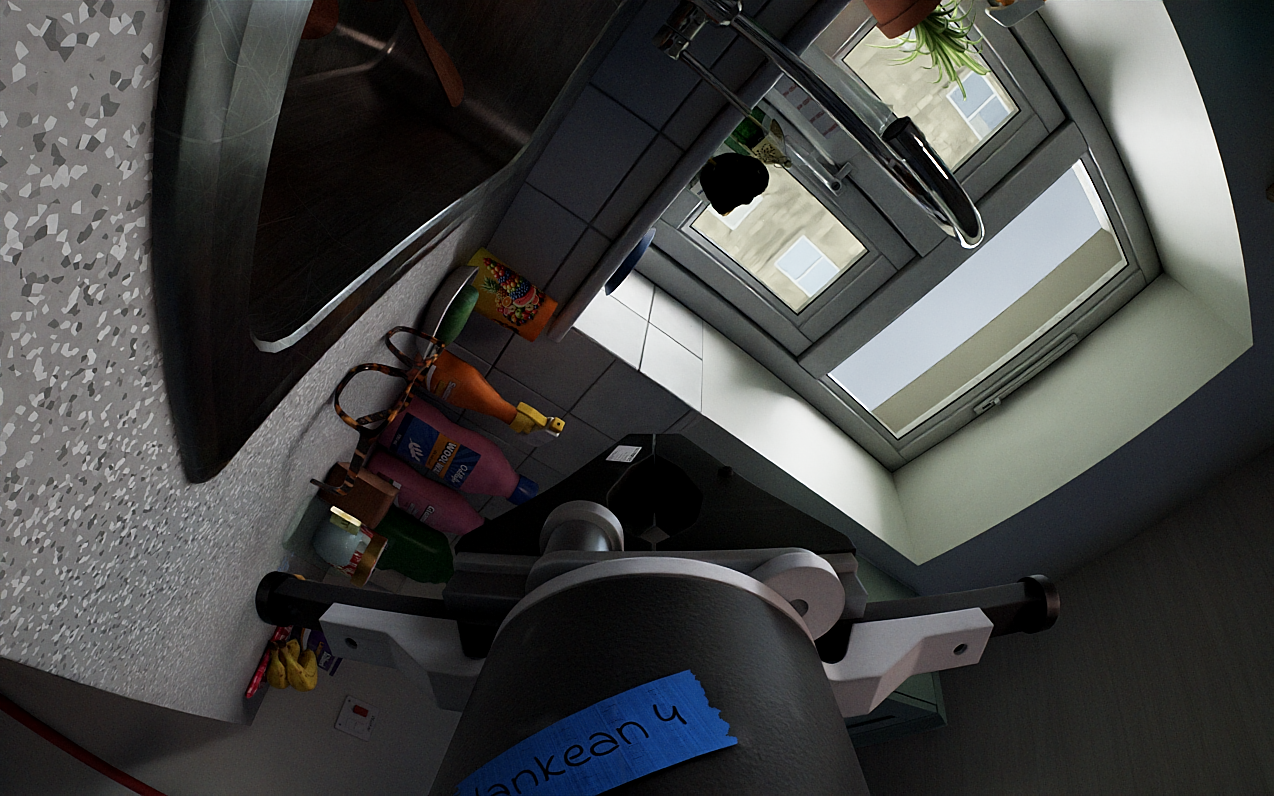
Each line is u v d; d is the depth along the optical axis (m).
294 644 0.654
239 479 0.202
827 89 0.377
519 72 0.376
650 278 0.957
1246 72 0.228
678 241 0.910
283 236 0.208
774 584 0.066
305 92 0.276
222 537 0.210
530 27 0.346
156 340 0.092
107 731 0.515
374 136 0.302
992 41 0.532
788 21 0.396
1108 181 0.598
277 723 0.758
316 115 0.271
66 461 0.071
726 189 0.562
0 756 0.342
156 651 0.161
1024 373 0.918
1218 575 0.575
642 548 0.096
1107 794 0.558
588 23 0.341
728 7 0.336
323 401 0.293
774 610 0.060
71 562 0.081
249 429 0.179
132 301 0.076
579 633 0.052
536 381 0.789
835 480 0.951
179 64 0.050
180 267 0.084
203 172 0.074
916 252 0.842
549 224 0.604
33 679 0.457
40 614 0.069
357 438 0.515
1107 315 0.773
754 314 0.989
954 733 0.996
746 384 0.945
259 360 0.160
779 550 0.072
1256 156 0.279
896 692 0.768
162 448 0.117
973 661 0.073
